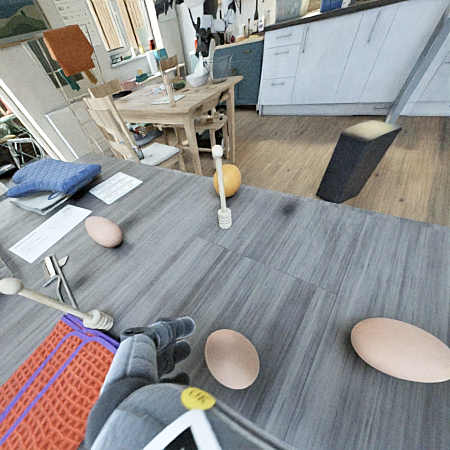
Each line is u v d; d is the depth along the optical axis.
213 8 1.605
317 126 2.372
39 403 0.155
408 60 1.815
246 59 2.643
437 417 0.121
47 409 0.151
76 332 0.188
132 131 1.852
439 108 1.950
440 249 0.188
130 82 2.514
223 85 1.477
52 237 0.332
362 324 0.137
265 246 0.232
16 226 0.382
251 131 2.658
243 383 0.125
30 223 0.379
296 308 0.180
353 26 1.852
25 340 0.214
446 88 1.808
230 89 1.526
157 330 0.097
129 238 0.291
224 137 2.092
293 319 0.174
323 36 2.004
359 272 0.190
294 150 2.119
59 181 0.367
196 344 0.177
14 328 0.228
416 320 0.156
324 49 2.066
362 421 0.127
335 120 2.379
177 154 1.581
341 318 0.167
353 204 1.457
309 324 0.169
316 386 0.142
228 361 0.120
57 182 0.368
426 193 1.388
